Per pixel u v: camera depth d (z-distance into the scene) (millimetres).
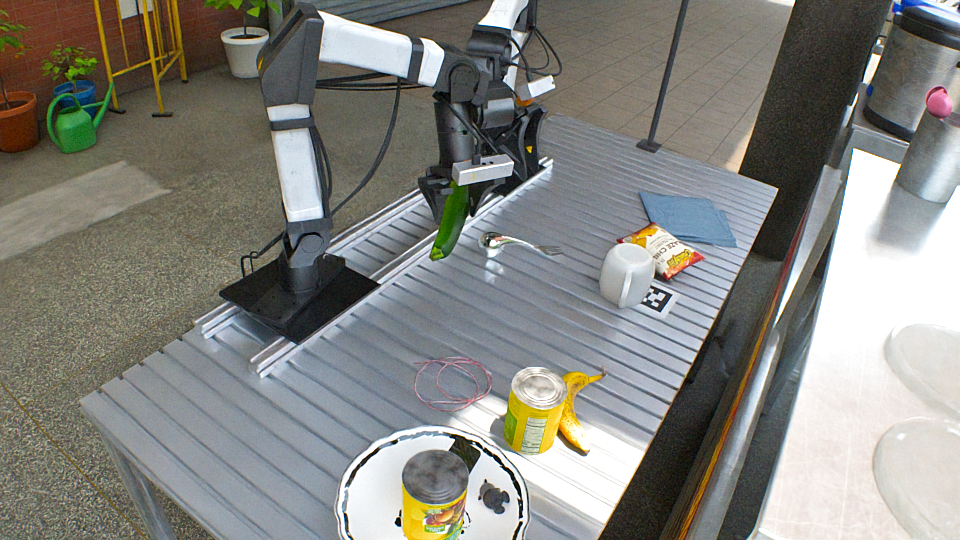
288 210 910
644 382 984
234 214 2645
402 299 1094
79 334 1950
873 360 448
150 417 821
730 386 1569
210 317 958
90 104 3033
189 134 3252
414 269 1170
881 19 2128
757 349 1110
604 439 880
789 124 2483
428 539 689
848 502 338
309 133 858
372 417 883
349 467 728
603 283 1141
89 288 2144
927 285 546
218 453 789
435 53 850
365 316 1047
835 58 2265
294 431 835
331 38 782
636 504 1662
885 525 326
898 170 745
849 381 426
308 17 747
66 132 2902
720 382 2093
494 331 1050
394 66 846
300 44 758
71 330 1960
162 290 2184
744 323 2379
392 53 834
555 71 4748
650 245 1248
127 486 942
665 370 1011
